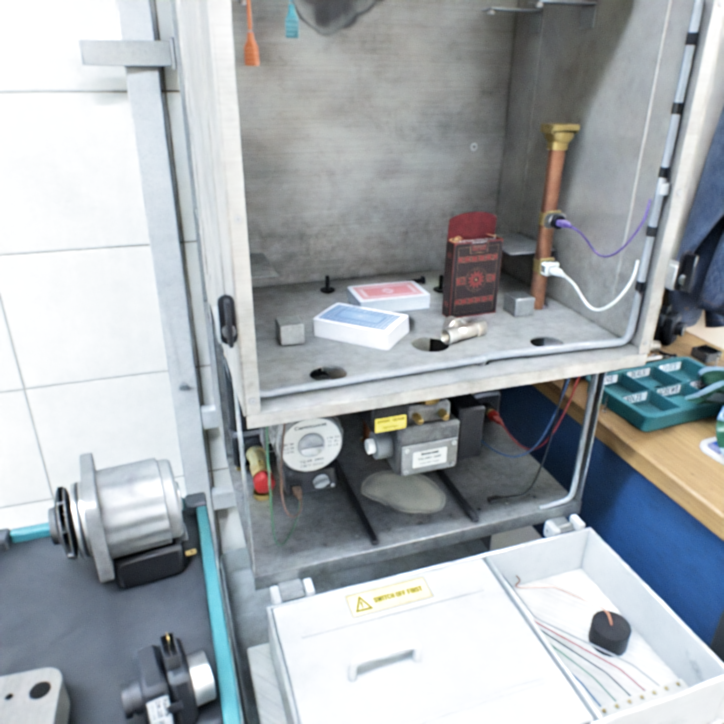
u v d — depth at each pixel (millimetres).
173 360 929
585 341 653
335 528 733
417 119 781
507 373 583
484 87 791
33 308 855
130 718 421
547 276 733
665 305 1064
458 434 690
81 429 950
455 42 756
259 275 648
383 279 838
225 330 455
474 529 731
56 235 826
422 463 678
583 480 761
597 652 663
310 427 654
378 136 774
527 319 709
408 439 662
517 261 839
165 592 554
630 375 918
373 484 811
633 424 818
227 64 398
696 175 1130
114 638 509
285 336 631
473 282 698
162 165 812
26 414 913
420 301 733
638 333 637
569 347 619
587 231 693
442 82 771
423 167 810
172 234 853
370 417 634
